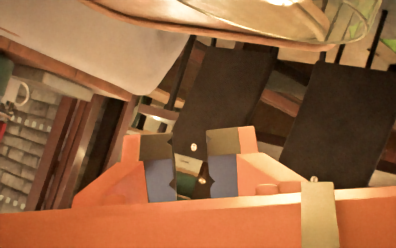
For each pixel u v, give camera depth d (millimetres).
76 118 4697
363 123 2610
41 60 1456
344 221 154
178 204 164
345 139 2622
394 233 150
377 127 2572
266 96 6024
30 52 1433
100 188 184
